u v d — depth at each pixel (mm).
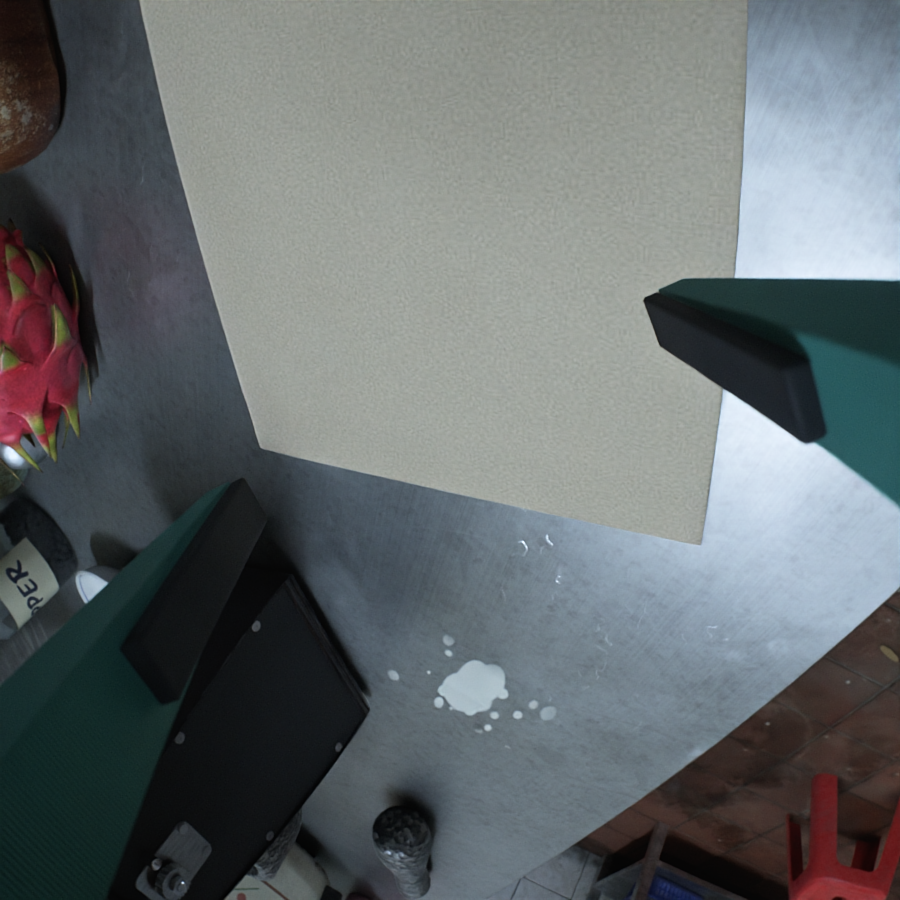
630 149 168
